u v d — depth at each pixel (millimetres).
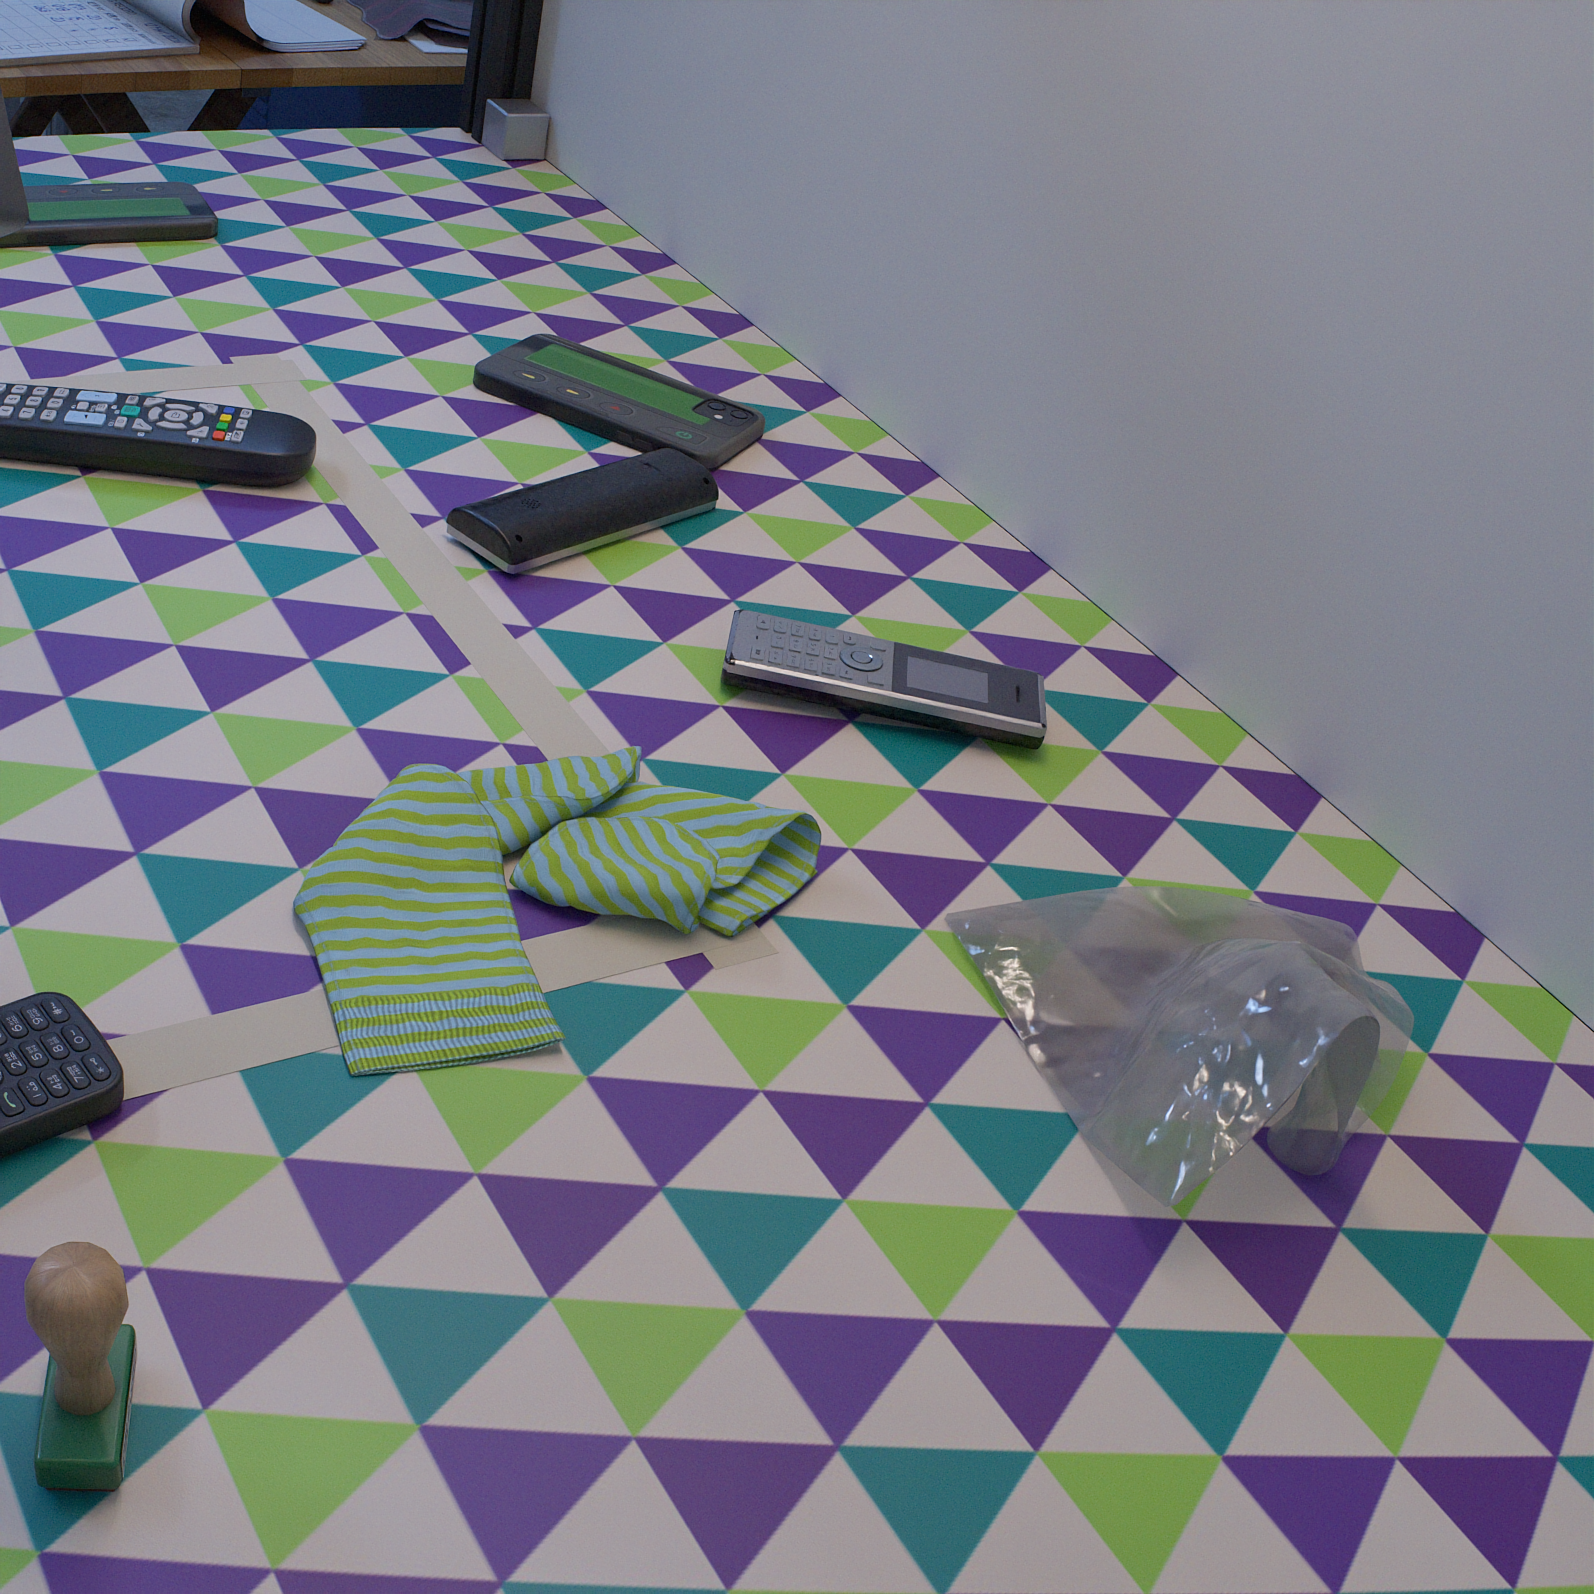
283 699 756
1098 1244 605
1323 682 846
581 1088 615
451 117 2174
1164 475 907
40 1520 451
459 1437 499
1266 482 852
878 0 1019
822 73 1075
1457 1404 578
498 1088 608
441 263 1171
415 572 857
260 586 822
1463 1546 534
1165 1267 603
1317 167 790
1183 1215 624
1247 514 866
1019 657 906
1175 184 862
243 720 739
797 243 1129
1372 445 797
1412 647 800
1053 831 791
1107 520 947
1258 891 787
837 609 907
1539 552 736
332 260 1143
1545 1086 719
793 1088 636
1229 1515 528
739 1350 543
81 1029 571
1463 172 728
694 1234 575
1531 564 740
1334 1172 655
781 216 1138
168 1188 546
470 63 1372
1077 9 892
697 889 675
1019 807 801
